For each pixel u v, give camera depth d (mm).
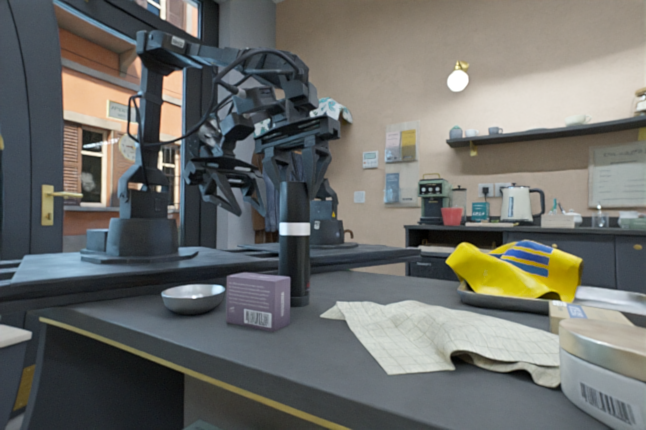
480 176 2161
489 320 362
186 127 2415
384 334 382
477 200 2168
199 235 2510
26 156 1639
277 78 556
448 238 2245
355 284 677
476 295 510
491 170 2128
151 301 530
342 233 1004
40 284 484
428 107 2335
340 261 863
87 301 518
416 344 355
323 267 817
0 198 1588
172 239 700
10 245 1599
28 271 528
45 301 488
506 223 1836
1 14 1633
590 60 1892
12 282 447
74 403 582
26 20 1696
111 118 1987
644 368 220
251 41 2781
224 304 515
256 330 398
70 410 579
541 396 258
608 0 1885
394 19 2469
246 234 2738
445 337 321
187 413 754
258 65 566
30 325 1676
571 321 273
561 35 1957
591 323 271
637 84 1810
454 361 317
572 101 1920
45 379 550
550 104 1971
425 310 401
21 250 1626
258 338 372
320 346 350
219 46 2636
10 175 1598
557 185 1949
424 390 263
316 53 2818
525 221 1801
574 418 236
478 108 2171
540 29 2006
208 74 2555
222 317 448
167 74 722
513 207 1826
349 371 294
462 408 238
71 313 480
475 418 227
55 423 566
